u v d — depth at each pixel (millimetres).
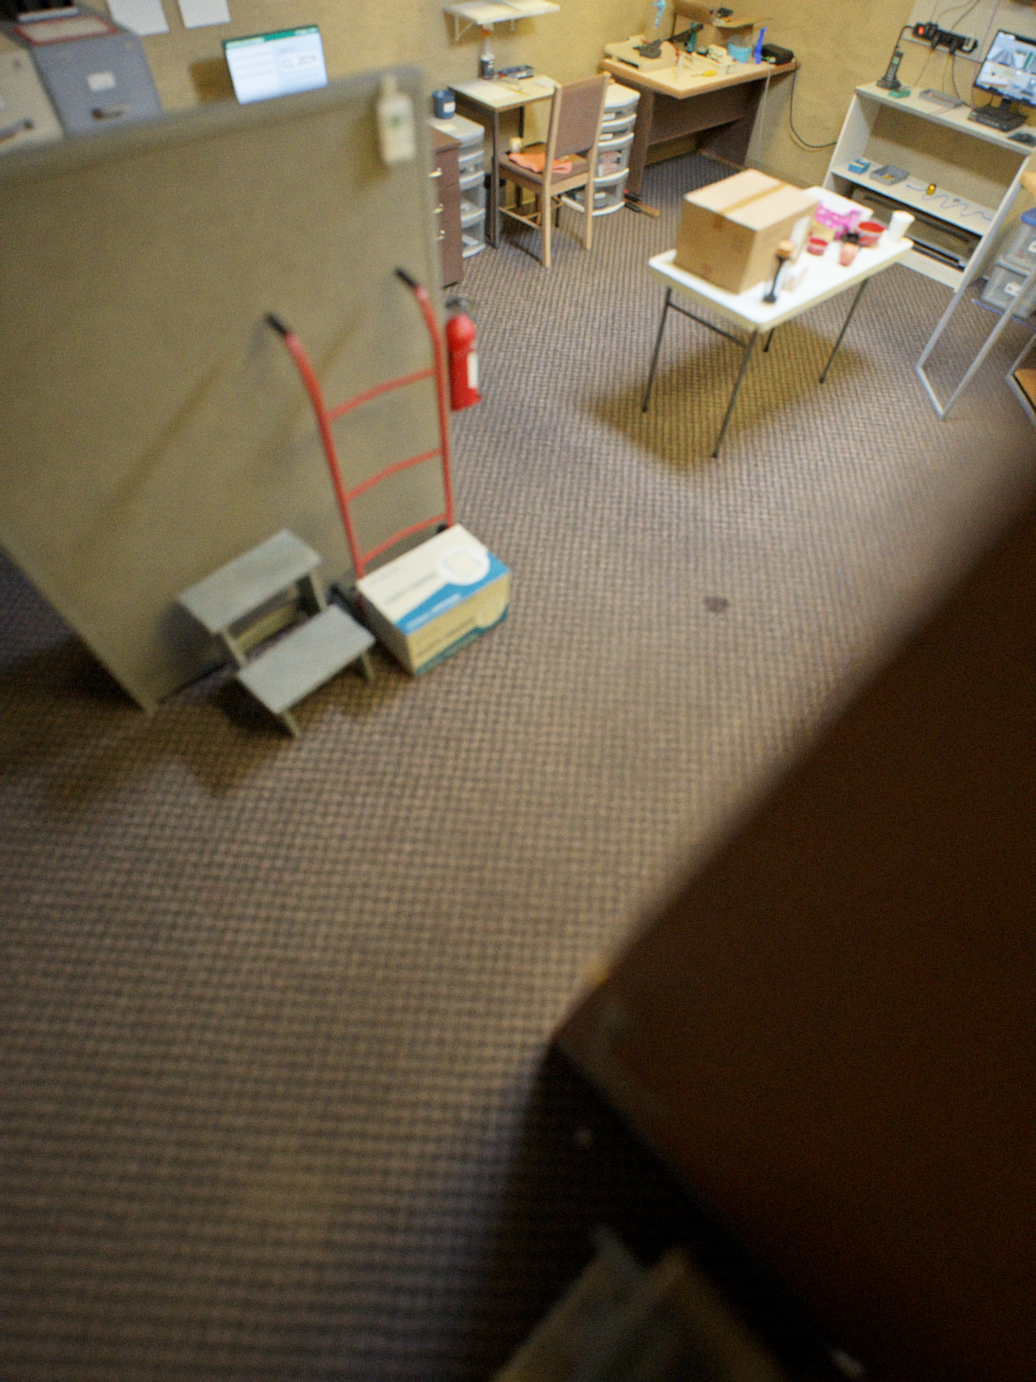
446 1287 1528
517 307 3897
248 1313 1482
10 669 2374
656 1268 1567
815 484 3166
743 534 2950
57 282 1343
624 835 2162
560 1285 1541
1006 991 304
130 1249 1530
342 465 2183
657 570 2803
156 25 2805
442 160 3409
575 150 3794
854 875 339
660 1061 945
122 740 2247
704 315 3965
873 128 4466
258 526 2112
